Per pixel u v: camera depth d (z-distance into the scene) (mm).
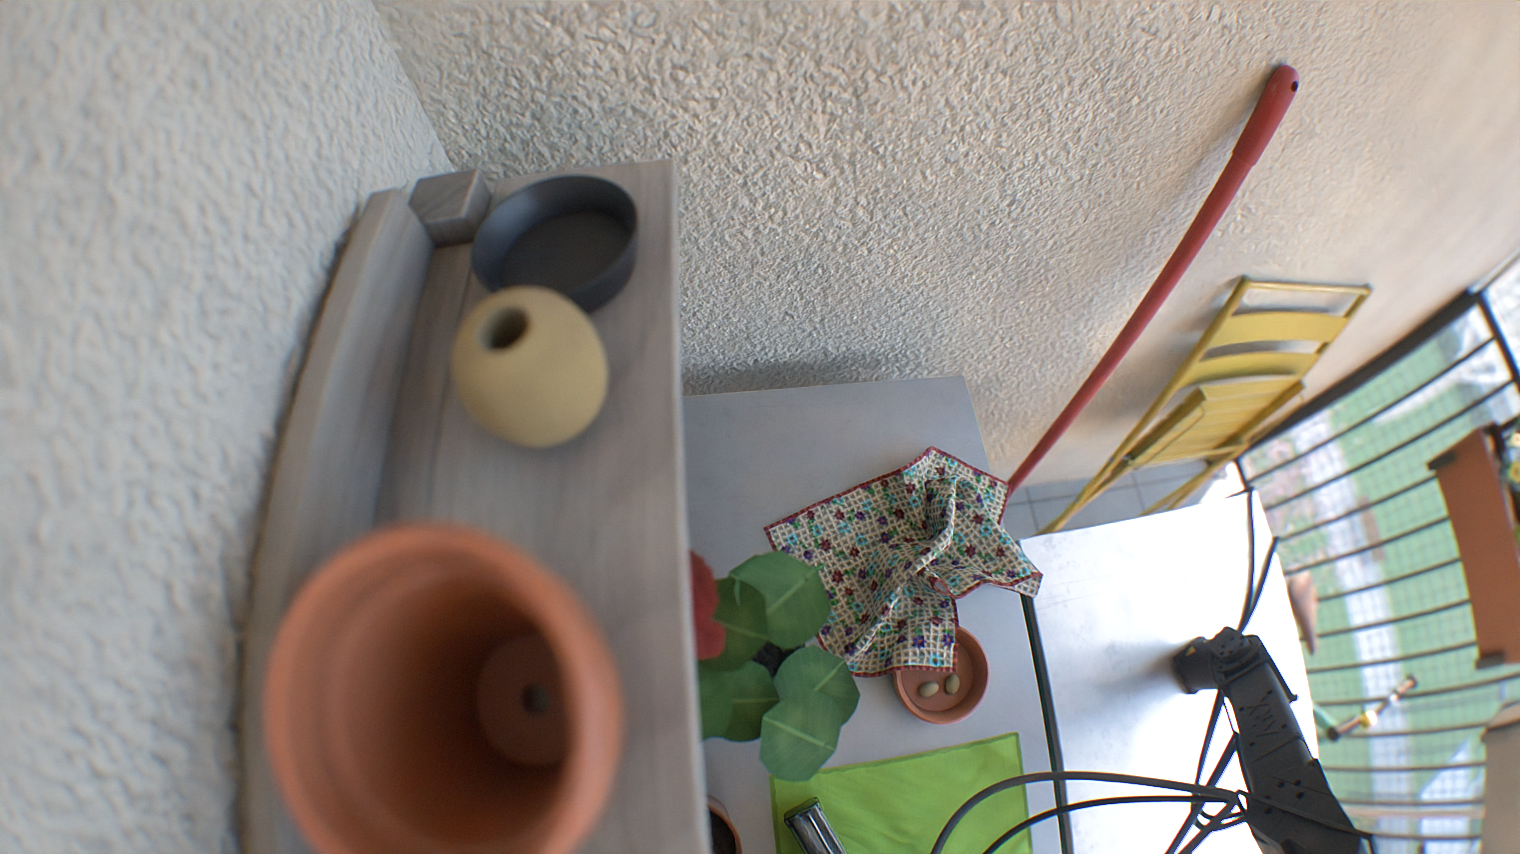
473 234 284
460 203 273
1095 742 477
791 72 337
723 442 600
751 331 630
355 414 207
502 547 123
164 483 129
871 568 528
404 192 302
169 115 120
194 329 146
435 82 301
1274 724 290
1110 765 464
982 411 925
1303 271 575
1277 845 182
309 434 178
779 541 550
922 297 597
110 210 101
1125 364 805
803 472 586
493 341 198
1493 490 487
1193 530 580
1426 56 233
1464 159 326
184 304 141
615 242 278
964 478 543
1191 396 749
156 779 93
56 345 84
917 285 576
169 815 92
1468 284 593
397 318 244
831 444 601
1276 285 583
